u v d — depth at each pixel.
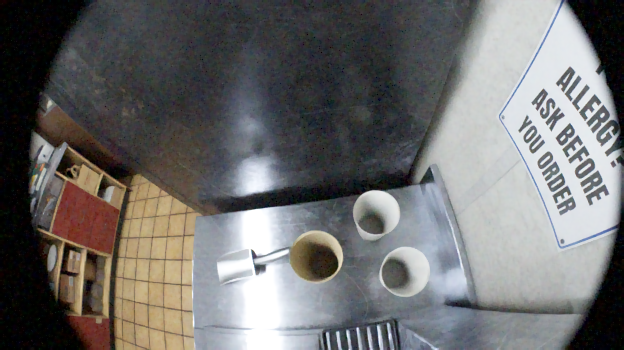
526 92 0.177
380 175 0.546
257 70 0.249
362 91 0.303
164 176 0.422
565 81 0.118
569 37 0.095
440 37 0.224
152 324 1.142
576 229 0.126
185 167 0.406
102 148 1.413
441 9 0.188
